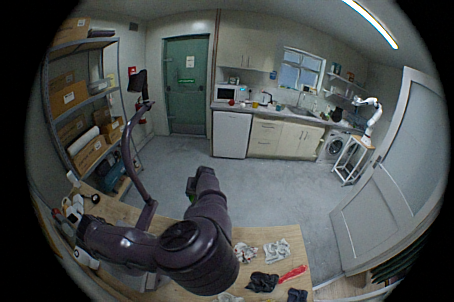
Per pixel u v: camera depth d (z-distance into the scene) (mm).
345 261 685
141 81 351
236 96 1805
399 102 466
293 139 2033
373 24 381
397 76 846
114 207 428
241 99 1869
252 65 1661
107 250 63
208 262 65
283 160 2336
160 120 2463
